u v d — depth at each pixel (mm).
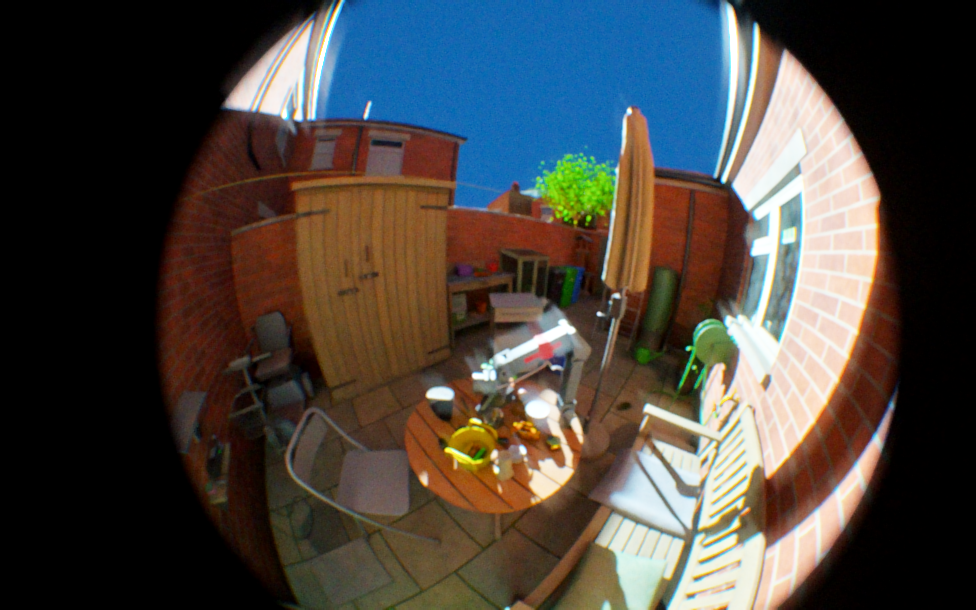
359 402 1593
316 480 742
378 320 1738
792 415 311
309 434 520
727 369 1219
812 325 303
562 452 704
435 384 2059
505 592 490
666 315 2708
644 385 2257
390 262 1680
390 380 1977
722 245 2139
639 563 371
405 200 1576
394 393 1824
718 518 371
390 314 1825
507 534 835
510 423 828
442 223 1964
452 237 2783
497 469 603
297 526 349
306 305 1139
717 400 1225
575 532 850
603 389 2193
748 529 189
